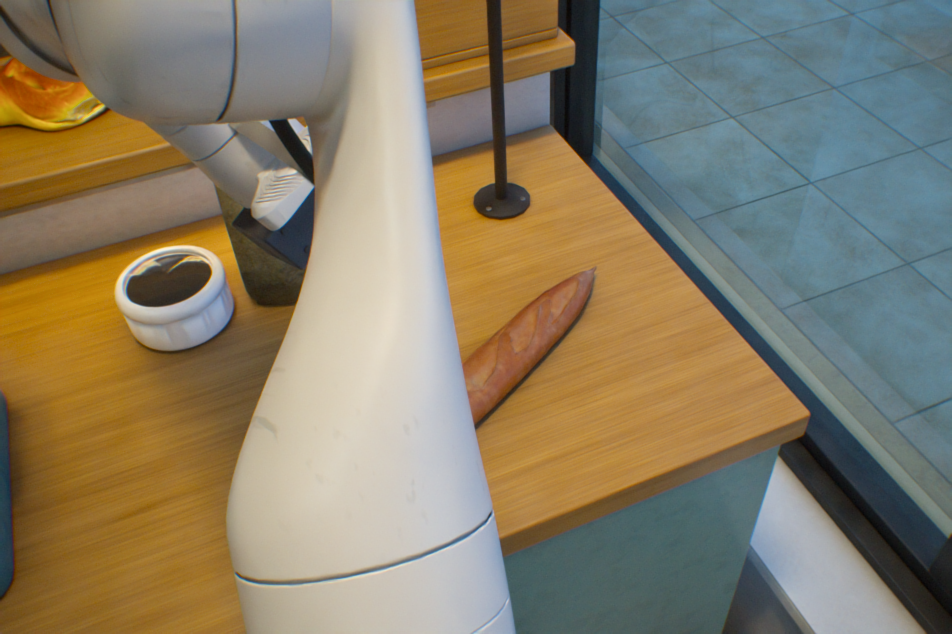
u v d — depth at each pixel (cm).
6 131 94.6
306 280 30.8
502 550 75.5
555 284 96.1
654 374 86.3
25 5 47.1
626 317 92.1
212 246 103.1
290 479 27.1
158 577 72.6
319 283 29.7
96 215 101.2
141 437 83.1
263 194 59.8
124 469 80.5
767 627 132.7
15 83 92.8
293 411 27.9
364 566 26.5
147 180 101.0
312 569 26.6
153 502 77.9
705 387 84.9
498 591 29.7
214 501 77.7
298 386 28.2
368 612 26.6
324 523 26.5
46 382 88.6
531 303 89.6
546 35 104.0
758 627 135.7
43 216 98.8
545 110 117.4
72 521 76.8
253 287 92.3
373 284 28.4
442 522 27.7
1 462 78.9
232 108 28.6
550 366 87.6
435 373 28.3
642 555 90.2
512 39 102.6
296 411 27.8
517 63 102.5
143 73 25.8
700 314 92.0
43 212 98.4
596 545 84.6
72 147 91.8
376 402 27.3
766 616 131.9
